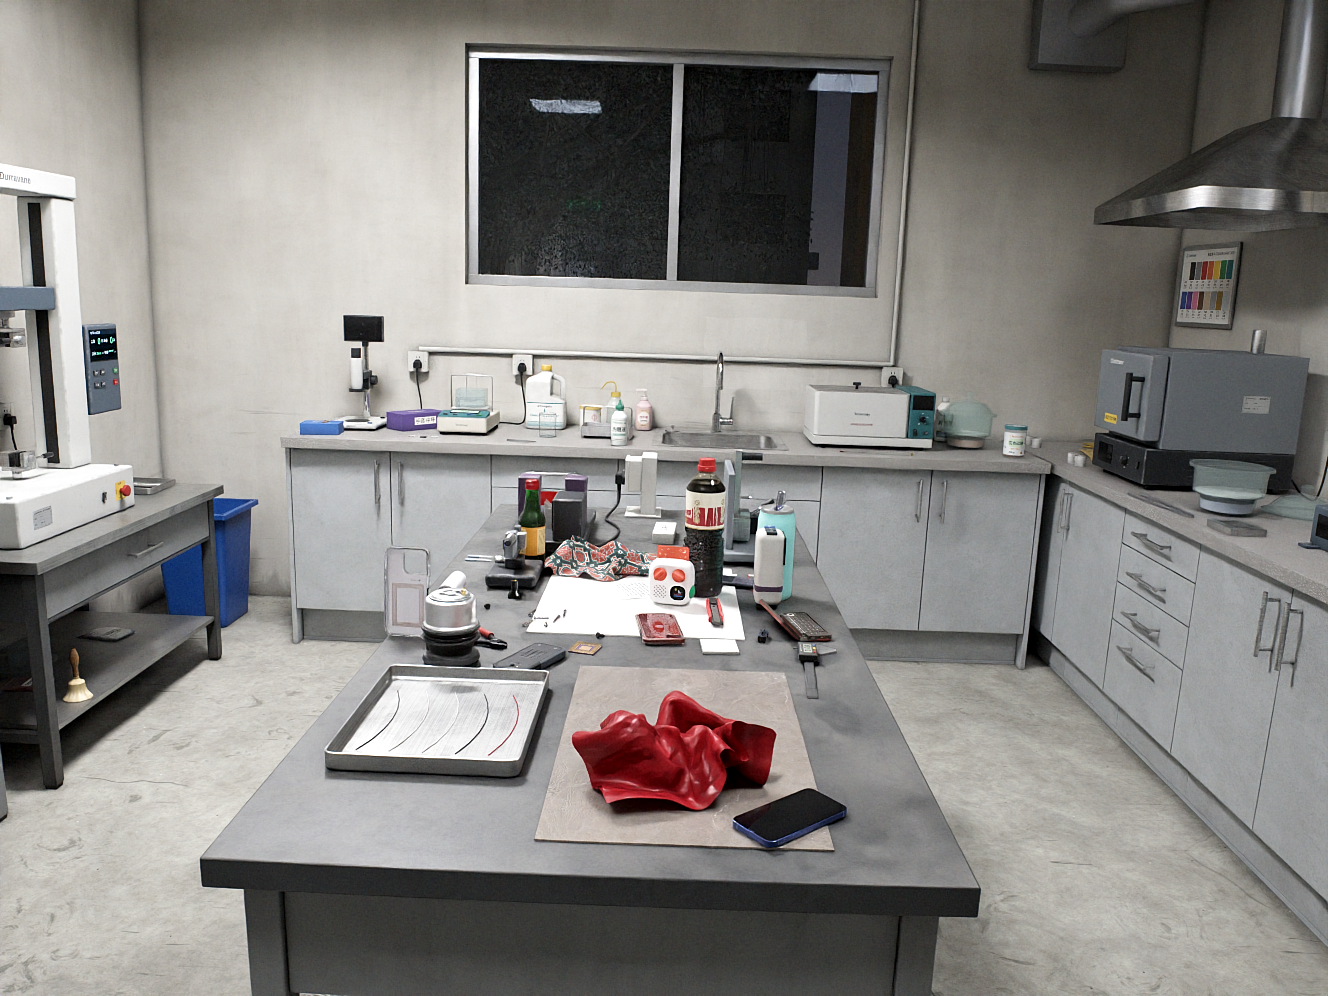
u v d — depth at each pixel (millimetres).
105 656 3356
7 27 3350
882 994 1079
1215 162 3125
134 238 4240
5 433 3448
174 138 4272
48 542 2861
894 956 1069
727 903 1017
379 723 1342
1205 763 2749
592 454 3851
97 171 3939
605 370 4446
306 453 3905
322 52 4197
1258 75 3723
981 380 4433
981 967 2197
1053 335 4390
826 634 1743
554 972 1078
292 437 3857
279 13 4168
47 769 2801
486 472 3911
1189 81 4172
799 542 2448
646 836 1087
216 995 2022
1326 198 2942
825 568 3969
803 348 4416
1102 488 3404
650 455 2674
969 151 4243
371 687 1472
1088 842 2732
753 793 1190
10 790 2799
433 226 4333
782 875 1025
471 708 1402
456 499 3933
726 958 1072
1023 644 4020
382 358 4448
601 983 1080
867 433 4024
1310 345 3379
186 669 3745
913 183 4272
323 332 4429
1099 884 2530
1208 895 2488
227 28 4181
